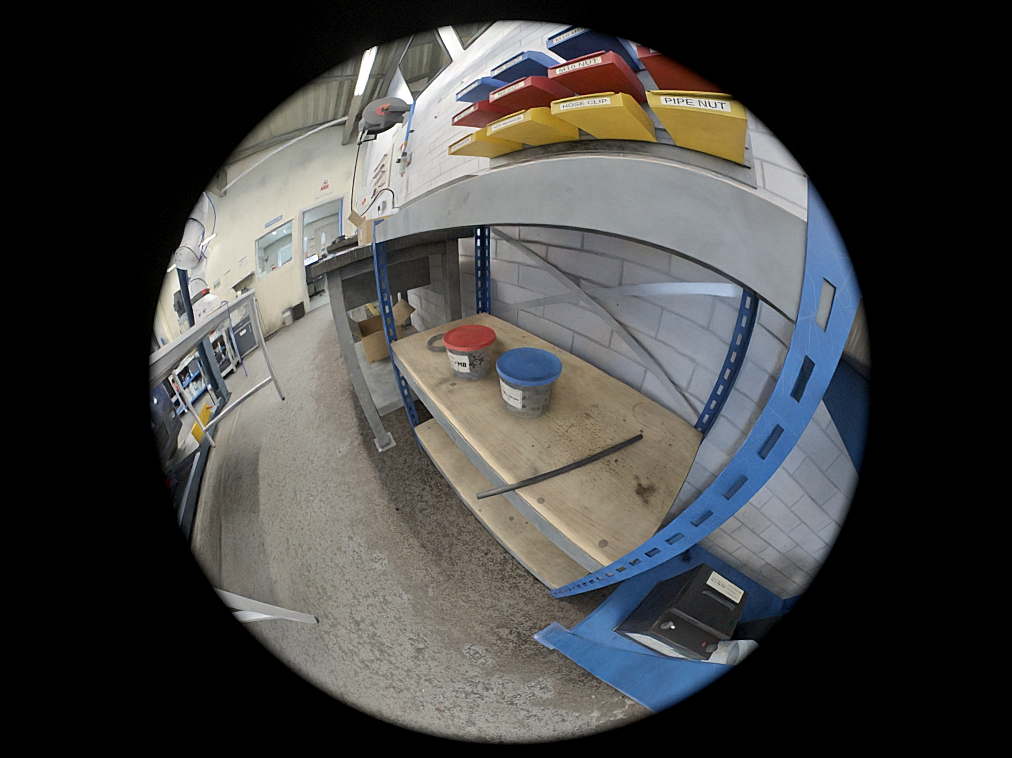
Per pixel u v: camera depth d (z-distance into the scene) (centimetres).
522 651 30.0
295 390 123.5
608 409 46.5
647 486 31.5
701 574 19.6
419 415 112.5
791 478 15.8
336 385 129.8
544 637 32.7
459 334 52.0
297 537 46.3
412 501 75.9
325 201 204.9
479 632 36.6
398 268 83.9
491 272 81.0
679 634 10.2
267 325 235.3
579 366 58.9
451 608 43.7
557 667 22.4
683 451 36.2
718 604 10.5
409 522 68.6
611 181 7.9
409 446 96.9
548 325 70.9
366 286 78.2
